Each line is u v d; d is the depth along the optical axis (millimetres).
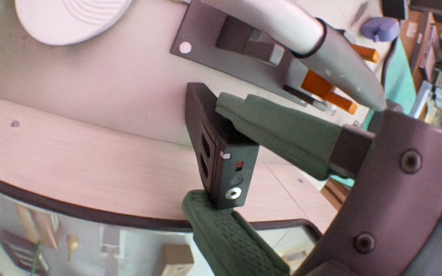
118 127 186
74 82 150
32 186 80
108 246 188
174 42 162
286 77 213
